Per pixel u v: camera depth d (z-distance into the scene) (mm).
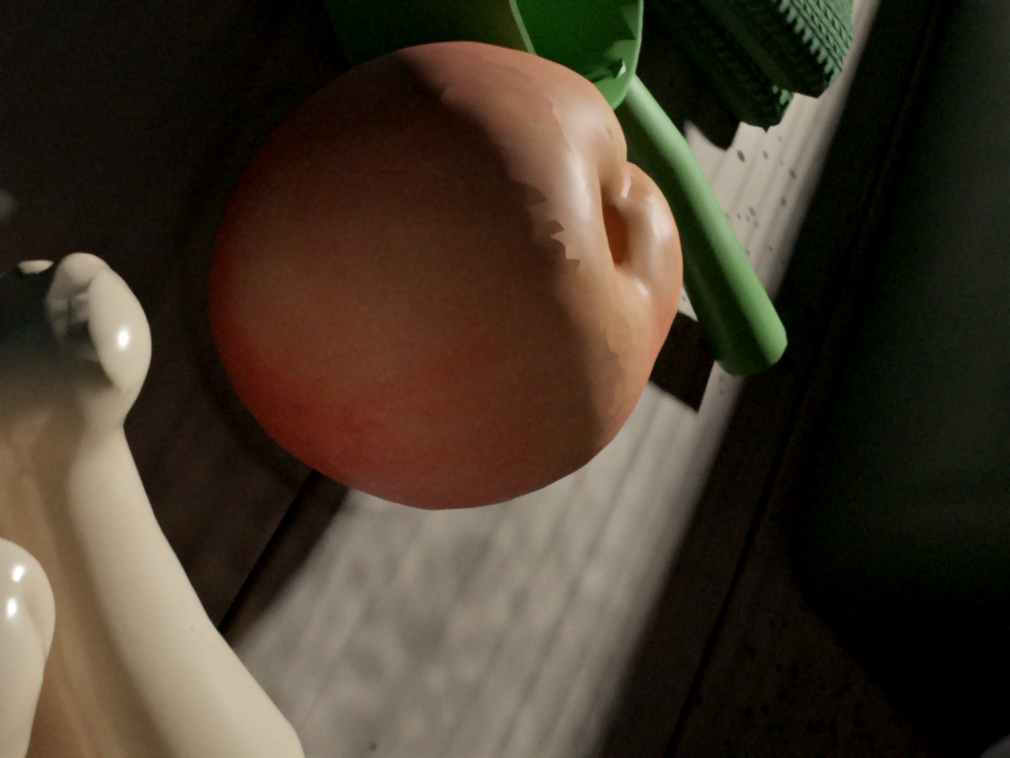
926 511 341
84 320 151
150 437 254
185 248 267
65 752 162
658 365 356
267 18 293
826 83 374
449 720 286
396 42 277
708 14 375
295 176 224
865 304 419
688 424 359
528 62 235
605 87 306
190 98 275
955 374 364
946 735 393
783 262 404
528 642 306
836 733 376
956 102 460
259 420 245
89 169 256
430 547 293
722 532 359
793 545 380
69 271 156
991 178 414
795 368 397
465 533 300
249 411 250
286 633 265
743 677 354
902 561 346
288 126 237
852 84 456
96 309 152
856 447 374
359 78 233
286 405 231
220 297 235
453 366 217
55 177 251
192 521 256
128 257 258
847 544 359
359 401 223
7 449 150
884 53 477
